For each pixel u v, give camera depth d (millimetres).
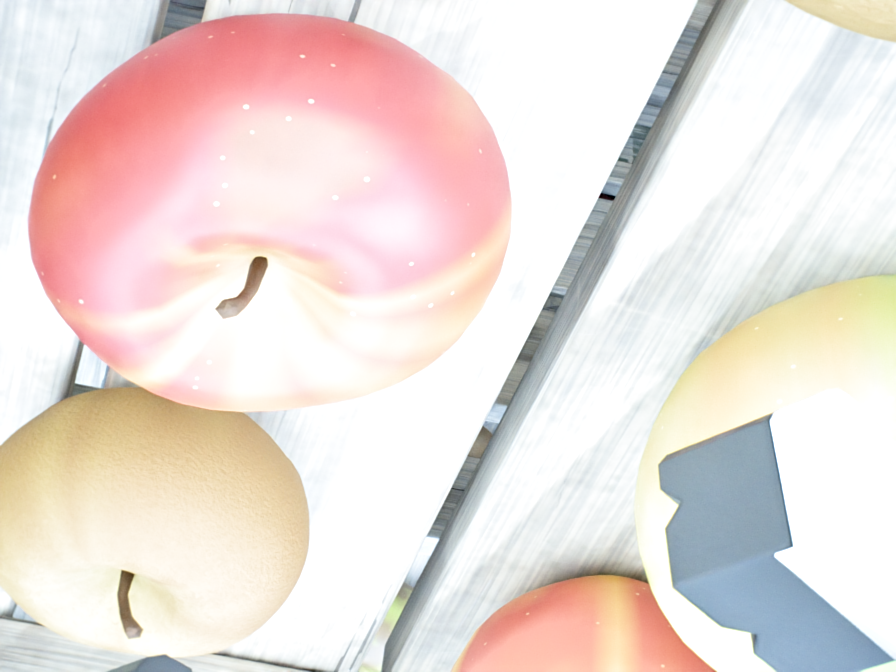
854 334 310
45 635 447
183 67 279
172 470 349
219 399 297
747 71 320
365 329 286
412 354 294
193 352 291
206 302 291
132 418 357
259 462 361
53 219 282
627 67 320
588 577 416
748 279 355
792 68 319
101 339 290
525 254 354
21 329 378
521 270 357
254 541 353
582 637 389
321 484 408
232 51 280
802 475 134
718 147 332
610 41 317
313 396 298
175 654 370
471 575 429
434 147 280
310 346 291
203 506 348
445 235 282
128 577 365
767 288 357
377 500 411
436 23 316
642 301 361
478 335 371
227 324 293
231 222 273
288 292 292
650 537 329
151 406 361
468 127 289
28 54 327
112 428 354
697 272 355
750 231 346
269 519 356
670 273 356
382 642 837
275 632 451
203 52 281
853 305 319
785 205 341
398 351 292
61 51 326
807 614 136
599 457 396
